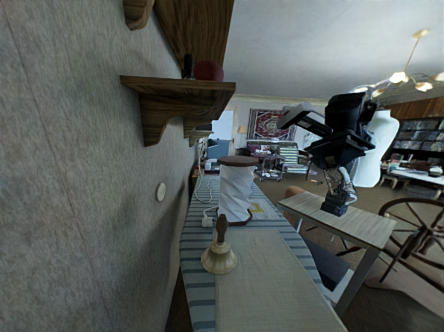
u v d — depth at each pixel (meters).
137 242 0.373
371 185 1.063
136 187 0.356
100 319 0.250
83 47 0.196
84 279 0.214
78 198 0.198
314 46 1.954
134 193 0.348
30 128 0.142
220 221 0.290
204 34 0.502
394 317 0.793
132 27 0.297
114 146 0.268
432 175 2.293
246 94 4.440
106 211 0.254
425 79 2.863
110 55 0.248
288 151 3.418
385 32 1.649
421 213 1.940
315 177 3.467
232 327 0.218
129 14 0.281
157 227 0.519
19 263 0.138
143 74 0.368
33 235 0.148
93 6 0.209
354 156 0.275
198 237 0.403
